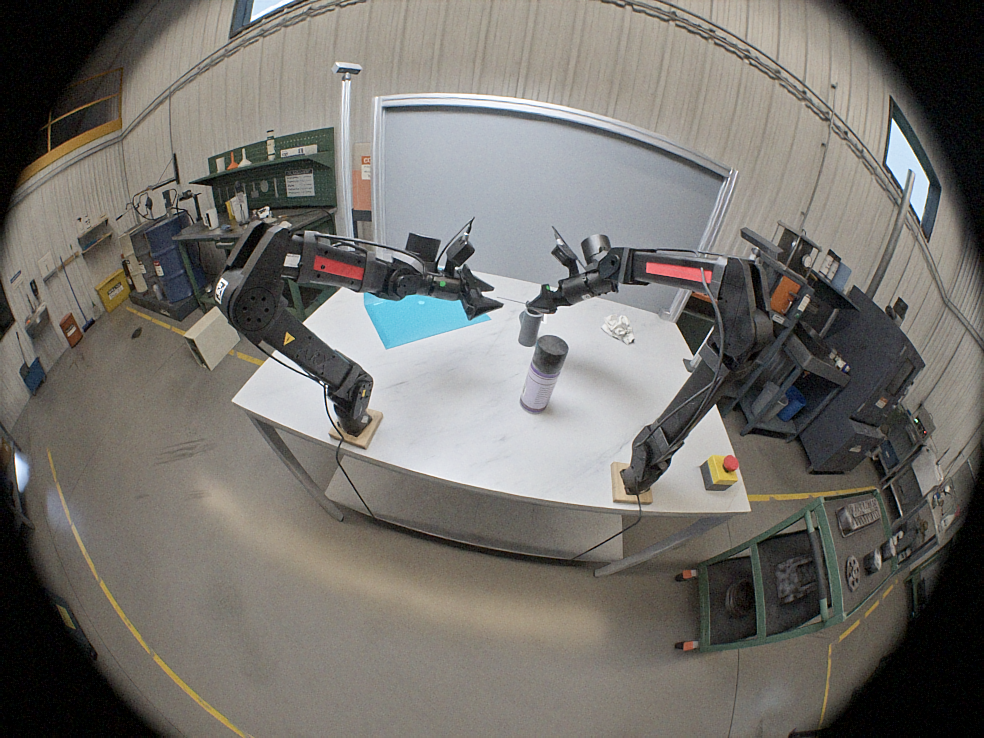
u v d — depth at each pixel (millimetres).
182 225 1714
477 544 982
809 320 1536
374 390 636
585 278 554
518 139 793
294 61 1078
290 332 311
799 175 984
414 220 1042
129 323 1804
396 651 750
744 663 547
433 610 917
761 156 1033
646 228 897
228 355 1779
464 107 741
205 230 1538
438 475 508
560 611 951
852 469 1313
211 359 1621
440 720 528
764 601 490
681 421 375
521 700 626
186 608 524
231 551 857
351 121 1441
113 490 691
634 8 696
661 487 523
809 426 1599
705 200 766
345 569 979
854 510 386
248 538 940
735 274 256
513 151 823
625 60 965
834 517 429
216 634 514
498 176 889
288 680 503
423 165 895
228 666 419
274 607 745
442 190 950
